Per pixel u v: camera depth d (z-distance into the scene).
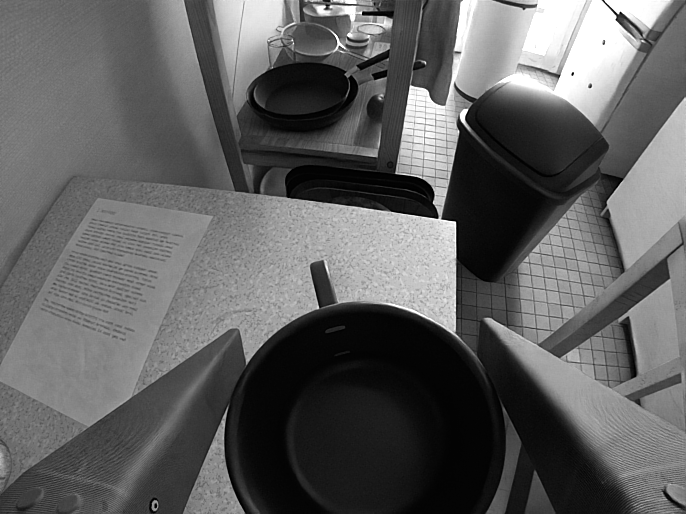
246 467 0.108
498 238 1.018
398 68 0.595
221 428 0.262
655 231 1.015
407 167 1.514
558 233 1.339
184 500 0.076
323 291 0.143
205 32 0.578
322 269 0.150
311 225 0.371
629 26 1.100
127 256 0.346
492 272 1.151
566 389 0.080
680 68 1.028
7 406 0.253
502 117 0.849
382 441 0.159
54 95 0.356
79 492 0.053
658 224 1.003
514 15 1.391
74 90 0.387
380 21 2.069
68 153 0.406
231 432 0.107
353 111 0.876
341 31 1.095
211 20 0.566
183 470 0.079
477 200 1.006
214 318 0.313
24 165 0.337
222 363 0.114
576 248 1.301
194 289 0.328
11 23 0.284
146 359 0.289
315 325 0.127
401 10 0.507
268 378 0.131
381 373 0.174
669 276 0.429
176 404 0.085
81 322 0.304
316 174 0.758
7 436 0.239
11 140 0.312
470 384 0.119
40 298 0.316
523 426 0.090
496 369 0.113
